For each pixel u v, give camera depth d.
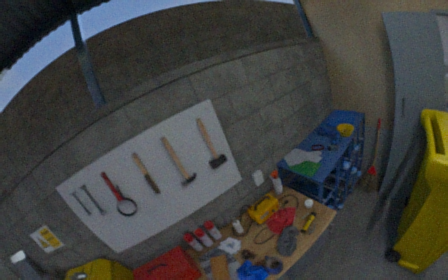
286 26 3.121
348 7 0.854
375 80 1.044
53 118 1.444
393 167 1.016
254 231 1.019
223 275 0.743
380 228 0.933
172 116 0.829
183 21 2.106
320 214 0.892
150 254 0.908
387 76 0.891
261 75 1.082
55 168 0.556
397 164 0.965
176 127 0.843
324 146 1.217
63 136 0.563
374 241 0.870
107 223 0.717
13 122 0.974
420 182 0.572
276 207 1.080
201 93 0.905
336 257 1.019
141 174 0.790
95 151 0.677
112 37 1.672
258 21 2.736
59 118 1.501
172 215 0.914
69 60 1.415
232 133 1.049
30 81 1.084
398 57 0.610
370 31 0.814
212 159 0.978
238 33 2.589
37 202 0.476
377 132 1.249
